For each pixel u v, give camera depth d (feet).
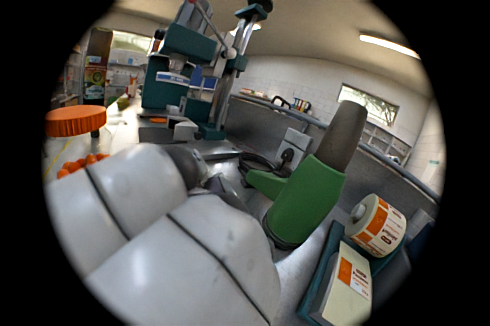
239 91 15.902
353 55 5.517
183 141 1.199
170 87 2.085
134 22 5.685
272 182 0.728
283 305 0.301
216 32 0.762
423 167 2.940
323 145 0.453
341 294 0.253
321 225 0.818
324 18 3.865
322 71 8.669
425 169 2.732
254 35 8.694
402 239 0.278
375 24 2.218
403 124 4.800
